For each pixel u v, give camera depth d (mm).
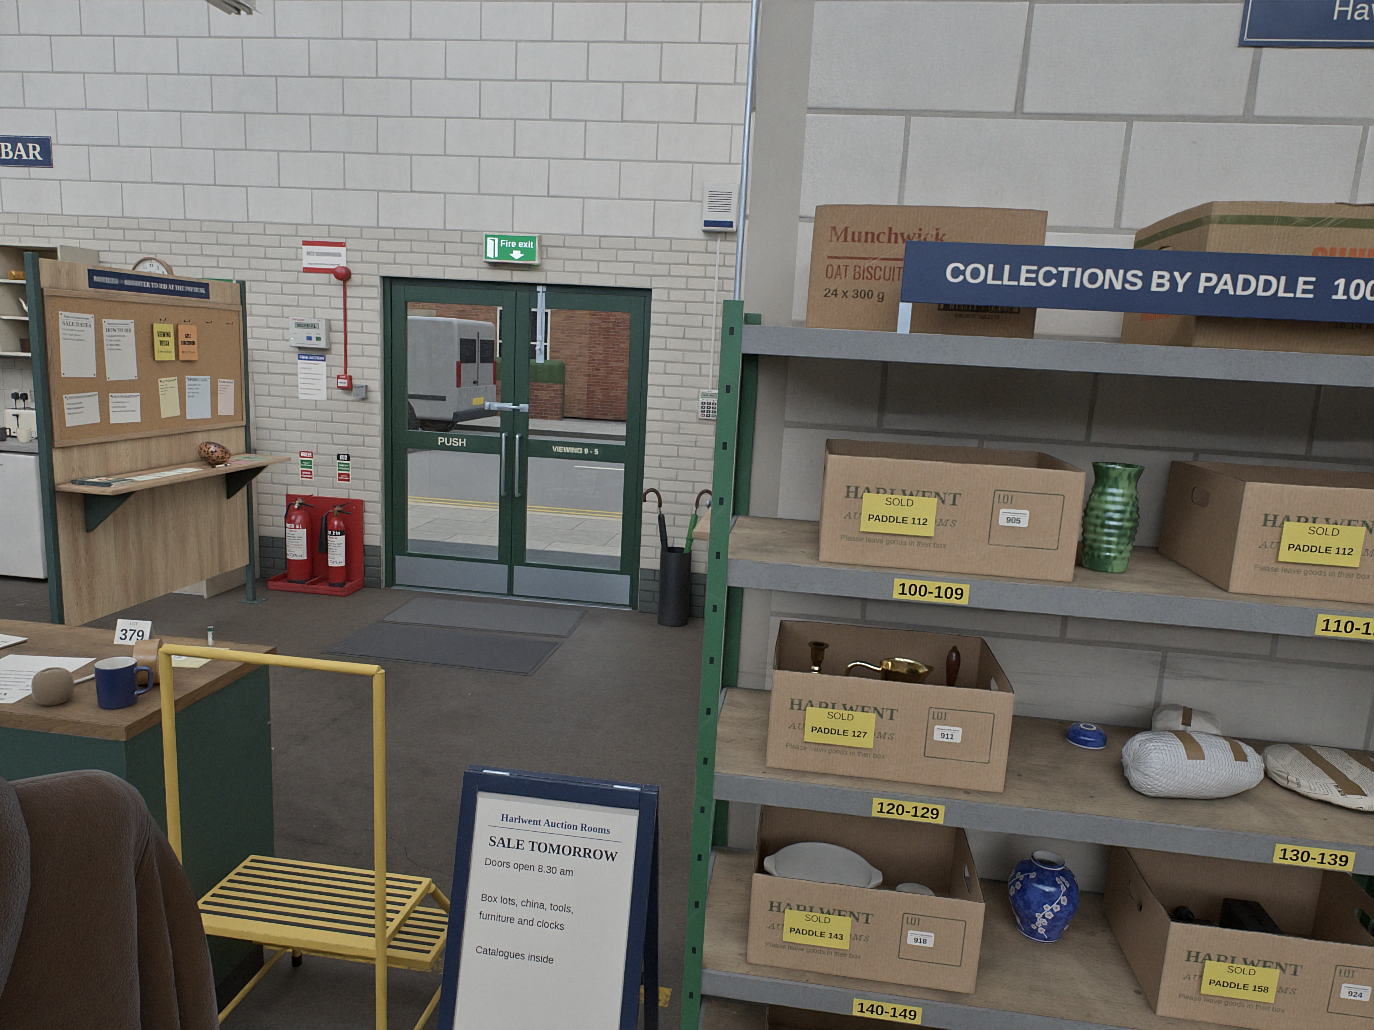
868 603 2161
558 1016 2006
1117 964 1929
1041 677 2135
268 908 2091
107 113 6070
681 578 5821
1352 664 2036
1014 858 2218
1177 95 1890
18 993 473
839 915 1821
